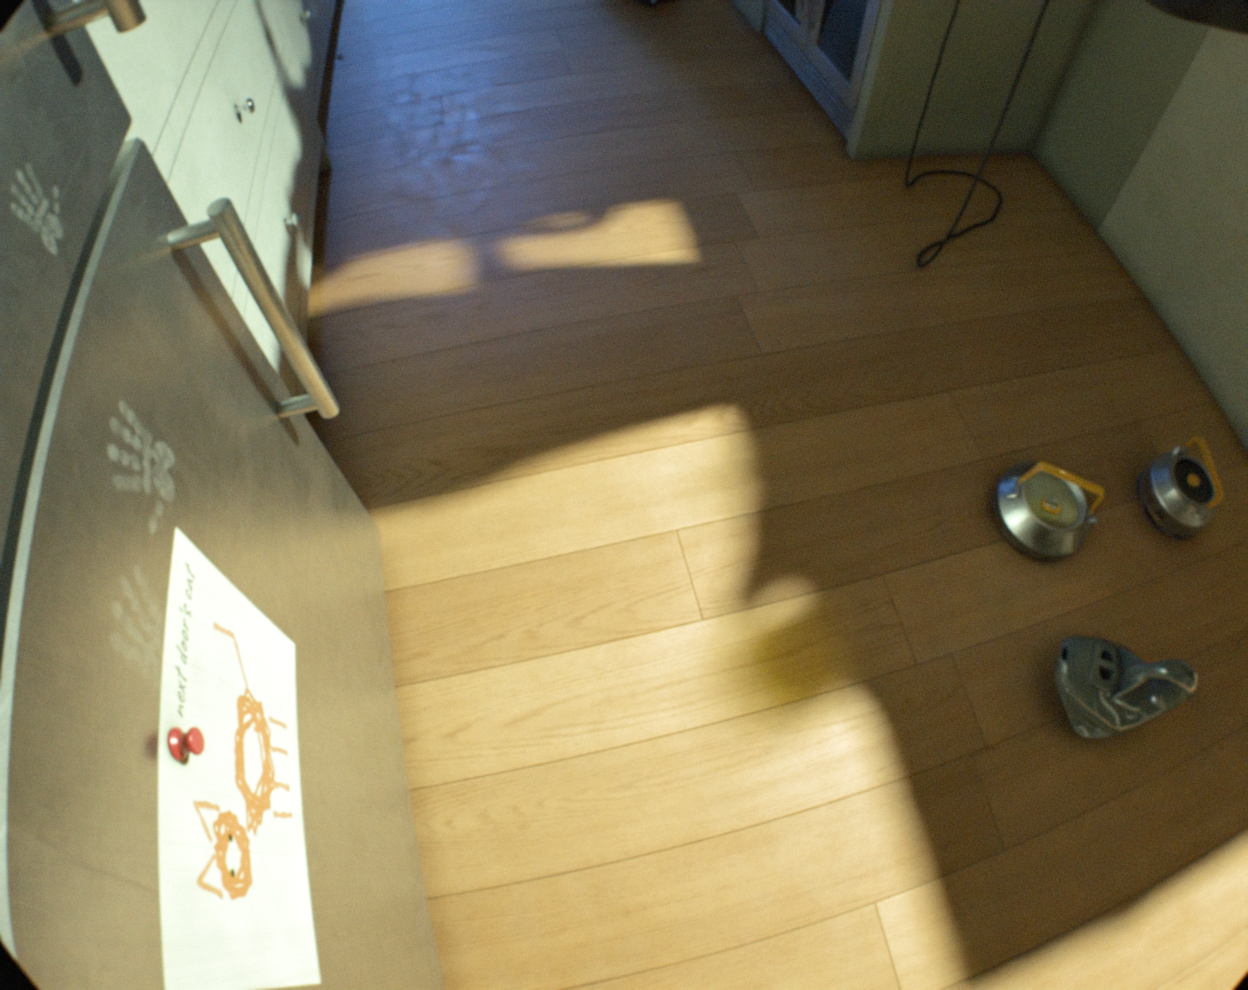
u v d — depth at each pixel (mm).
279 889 450
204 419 521
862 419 1207
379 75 1767
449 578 1061
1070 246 1457
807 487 1141
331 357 1266
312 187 1349
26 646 267
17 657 259
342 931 532
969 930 812
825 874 859
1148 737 930
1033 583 1059
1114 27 1222
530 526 1104
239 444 585
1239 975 731
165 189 487
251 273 539
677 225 1438
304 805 544
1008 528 1077
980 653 1005
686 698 977
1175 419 1224
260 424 644
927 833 881
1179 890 812
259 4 1057
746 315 1318
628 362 1260
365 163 1557
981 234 1457
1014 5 1242
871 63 1365
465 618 1030
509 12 1943
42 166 319
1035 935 801
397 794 814
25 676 261
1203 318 1240
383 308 1324
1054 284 1391
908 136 1533
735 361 1264
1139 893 816
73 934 237
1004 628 1024
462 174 1525
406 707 964
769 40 1859
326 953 487
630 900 845
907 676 990
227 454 556
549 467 1155
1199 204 1169
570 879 857
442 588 1052
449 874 855
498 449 1171
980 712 961
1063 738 937
